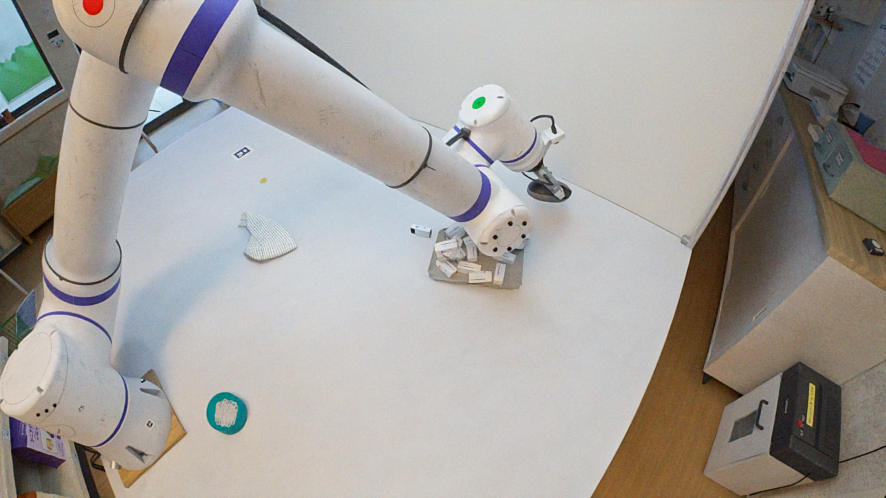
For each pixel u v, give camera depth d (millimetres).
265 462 505
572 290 727
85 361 382
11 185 1871
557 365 617
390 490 481
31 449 714
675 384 1178
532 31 751
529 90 870
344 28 1148
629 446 1046
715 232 1719
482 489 476
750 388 971
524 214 532
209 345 665
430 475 498
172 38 202
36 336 340
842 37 1247
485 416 564
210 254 846
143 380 542
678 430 1047
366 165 396
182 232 912
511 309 708
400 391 603
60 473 805
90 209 356
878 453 408
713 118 579
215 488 461
